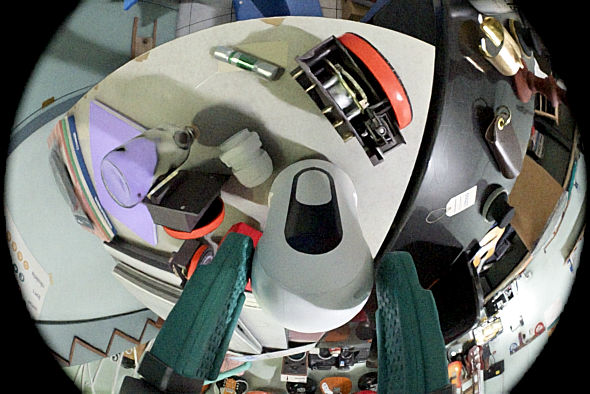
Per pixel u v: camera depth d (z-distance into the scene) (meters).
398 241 0.236
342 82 0.076
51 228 0.187
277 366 1.334
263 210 0.203
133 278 0.268
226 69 0.121
